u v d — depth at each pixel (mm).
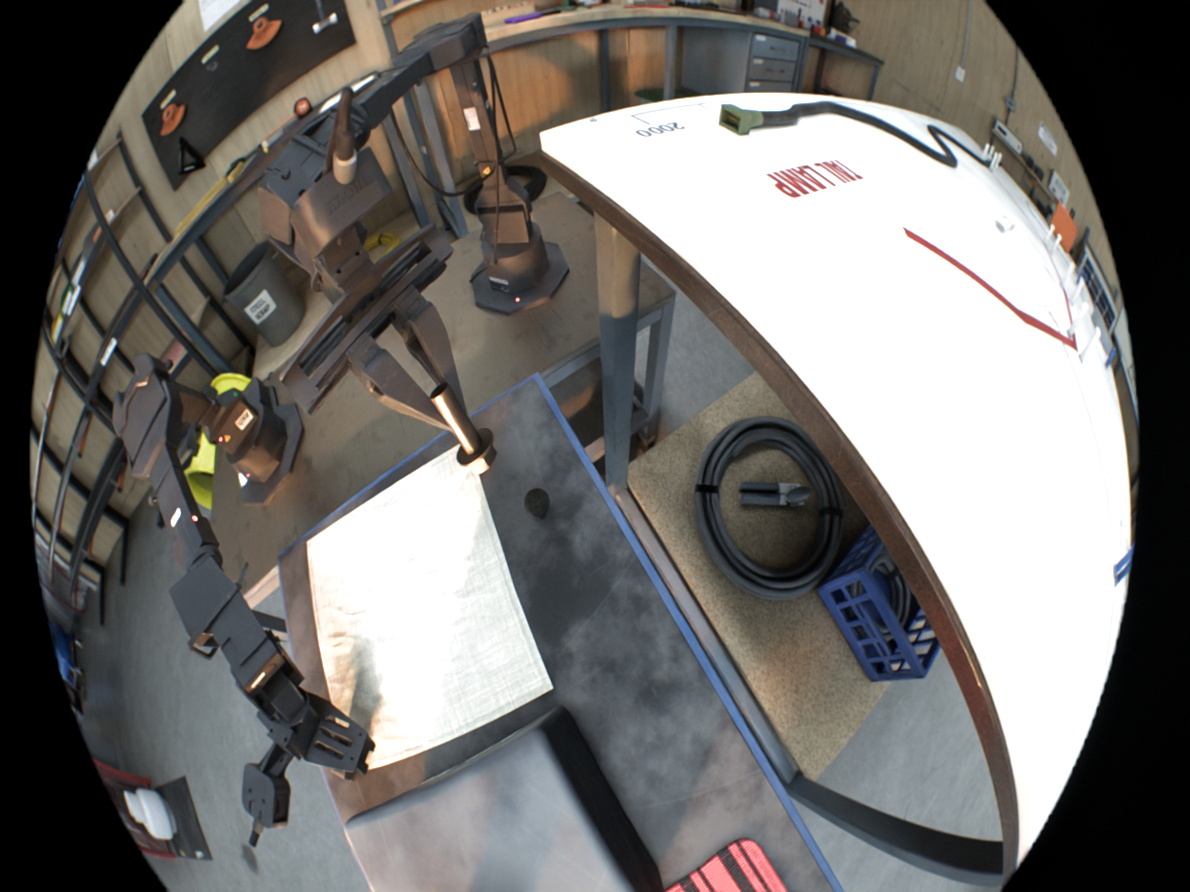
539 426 501
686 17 1006
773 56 1295
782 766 578
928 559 120
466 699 360
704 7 1056
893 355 148
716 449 865
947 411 131
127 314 585
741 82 1423
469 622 397
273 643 214
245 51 543
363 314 234
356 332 202
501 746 222
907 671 473
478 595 410
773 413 912
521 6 927
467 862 177
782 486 804
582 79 1599
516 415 512
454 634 392
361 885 600
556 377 621
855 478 150
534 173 1557
